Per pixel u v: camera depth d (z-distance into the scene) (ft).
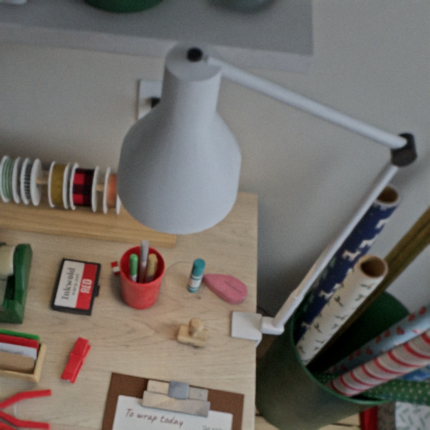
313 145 2.798
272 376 3.997
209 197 1.507
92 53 2.416
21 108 2.789
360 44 2.221
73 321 2.724
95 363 2.633
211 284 2.771
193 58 1.239
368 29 2.155
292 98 1.323
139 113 2.705
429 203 3.133
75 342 2.676
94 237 2.913
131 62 2.437
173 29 1.734
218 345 2.695
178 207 1.519
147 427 2.497
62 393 2.563
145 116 1.505
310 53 1.709
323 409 3.654
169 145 1.416
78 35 1.728
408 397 2.830
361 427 4.723
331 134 2.711
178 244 2.940
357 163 2.887
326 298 3.338
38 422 2.461
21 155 3.147
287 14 1.784
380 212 2.540
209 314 2.767
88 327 2.713
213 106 1.348
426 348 2.328
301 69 1.752
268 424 4.606
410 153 1.425
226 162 1.490
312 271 2.121
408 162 1.458
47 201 2.960
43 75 2.566
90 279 2.763
